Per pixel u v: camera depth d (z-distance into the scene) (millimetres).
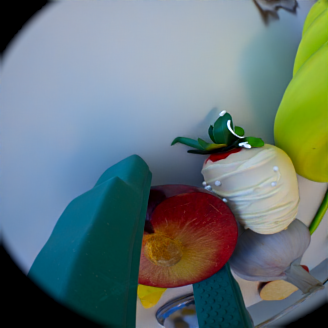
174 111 88
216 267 76
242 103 102
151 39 77
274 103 111
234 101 99
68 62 65
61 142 71
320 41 57
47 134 67
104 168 81
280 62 108
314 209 160
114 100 77
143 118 84
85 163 77
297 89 55
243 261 90
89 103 73
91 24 64
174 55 83
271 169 67
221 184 73
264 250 87
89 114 74
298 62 79
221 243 72
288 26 107
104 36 68
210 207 66
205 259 73
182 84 87
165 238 65
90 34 65
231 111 100
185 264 72
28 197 66
